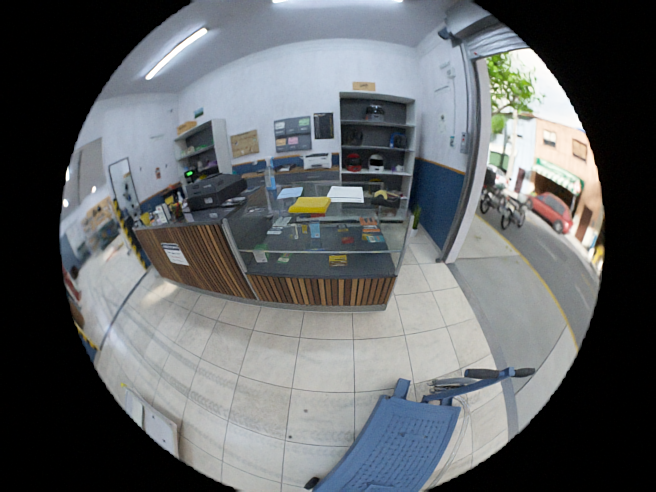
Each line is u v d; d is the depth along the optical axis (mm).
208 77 1272
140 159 1088
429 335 961
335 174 2056
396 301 1291
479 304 1069
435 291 1321
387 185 2447
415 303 1245
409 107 1642
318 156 1936
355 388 708
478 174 1037
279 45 1114
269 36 840
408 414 412
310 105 1819
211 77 1301
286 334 1065
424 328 1023
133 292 1027
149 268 1465
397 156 2175
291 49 1229
